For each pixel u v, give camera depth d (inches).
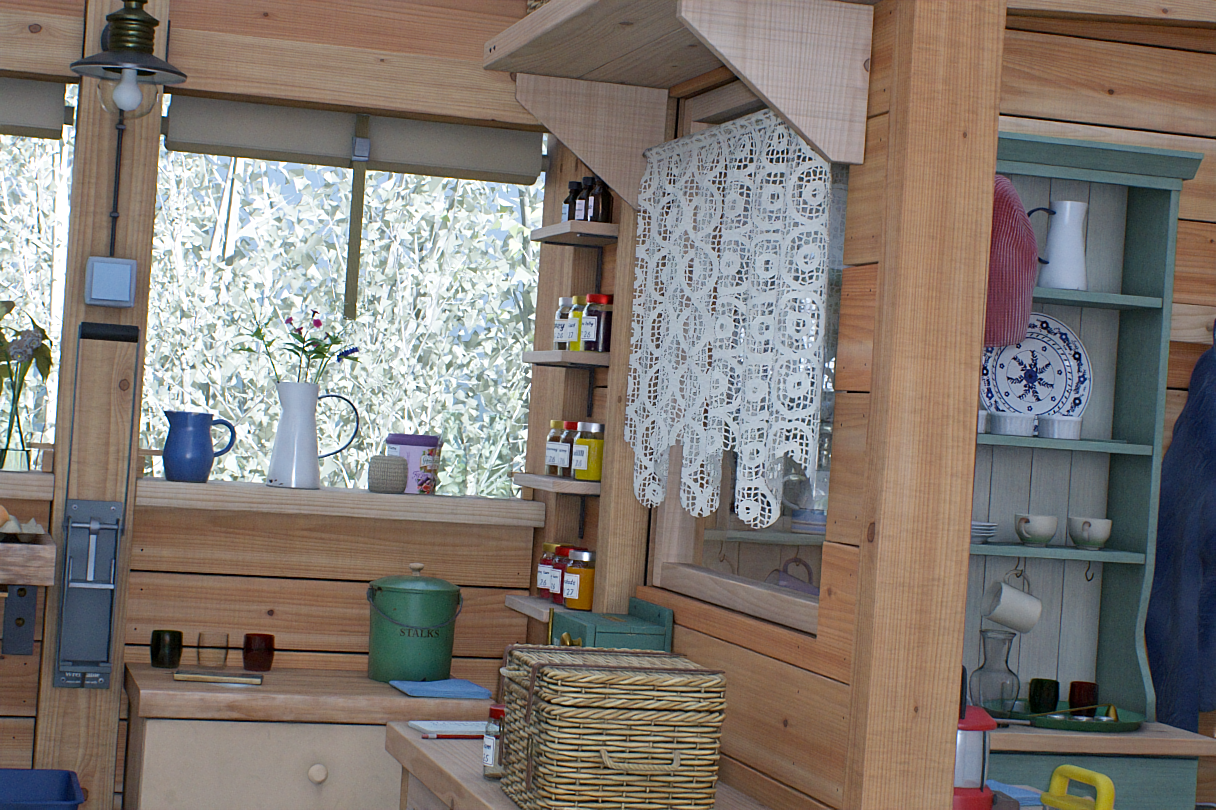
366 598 171.97
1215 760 191.74
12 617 164.59
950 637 115.56
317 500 167.78
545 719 116.78
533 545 175.38
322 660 171.07
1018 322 120.86
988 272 115.94
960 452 115.58
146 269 163.96
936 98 114.96
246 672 165.63
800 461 123.03
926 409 115.04
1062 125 187.13
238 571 169.22
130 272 161.88
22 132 167.73
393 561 172.41
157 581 167.72
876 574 114.54
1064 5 183.44
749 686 132.24
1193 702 184.88
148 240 163.97
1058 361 186.00
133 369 163.81
